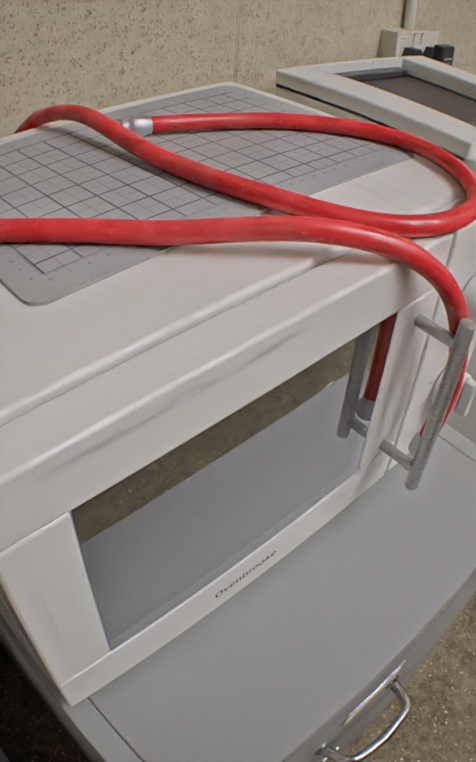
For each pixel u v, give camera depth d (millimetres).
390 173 469
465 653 1142
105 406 271
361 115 724
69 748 977
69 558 297
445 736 1004
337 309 347
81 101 700
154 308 321
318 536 539
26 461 246
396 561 519
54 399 273
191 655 450
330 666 445
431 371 512
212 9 741
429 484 584
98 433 264
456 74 888
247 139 500
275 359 329
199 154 471
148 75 742
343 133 516
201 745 394
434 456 611
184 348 301
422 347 468
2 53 593
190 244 355
